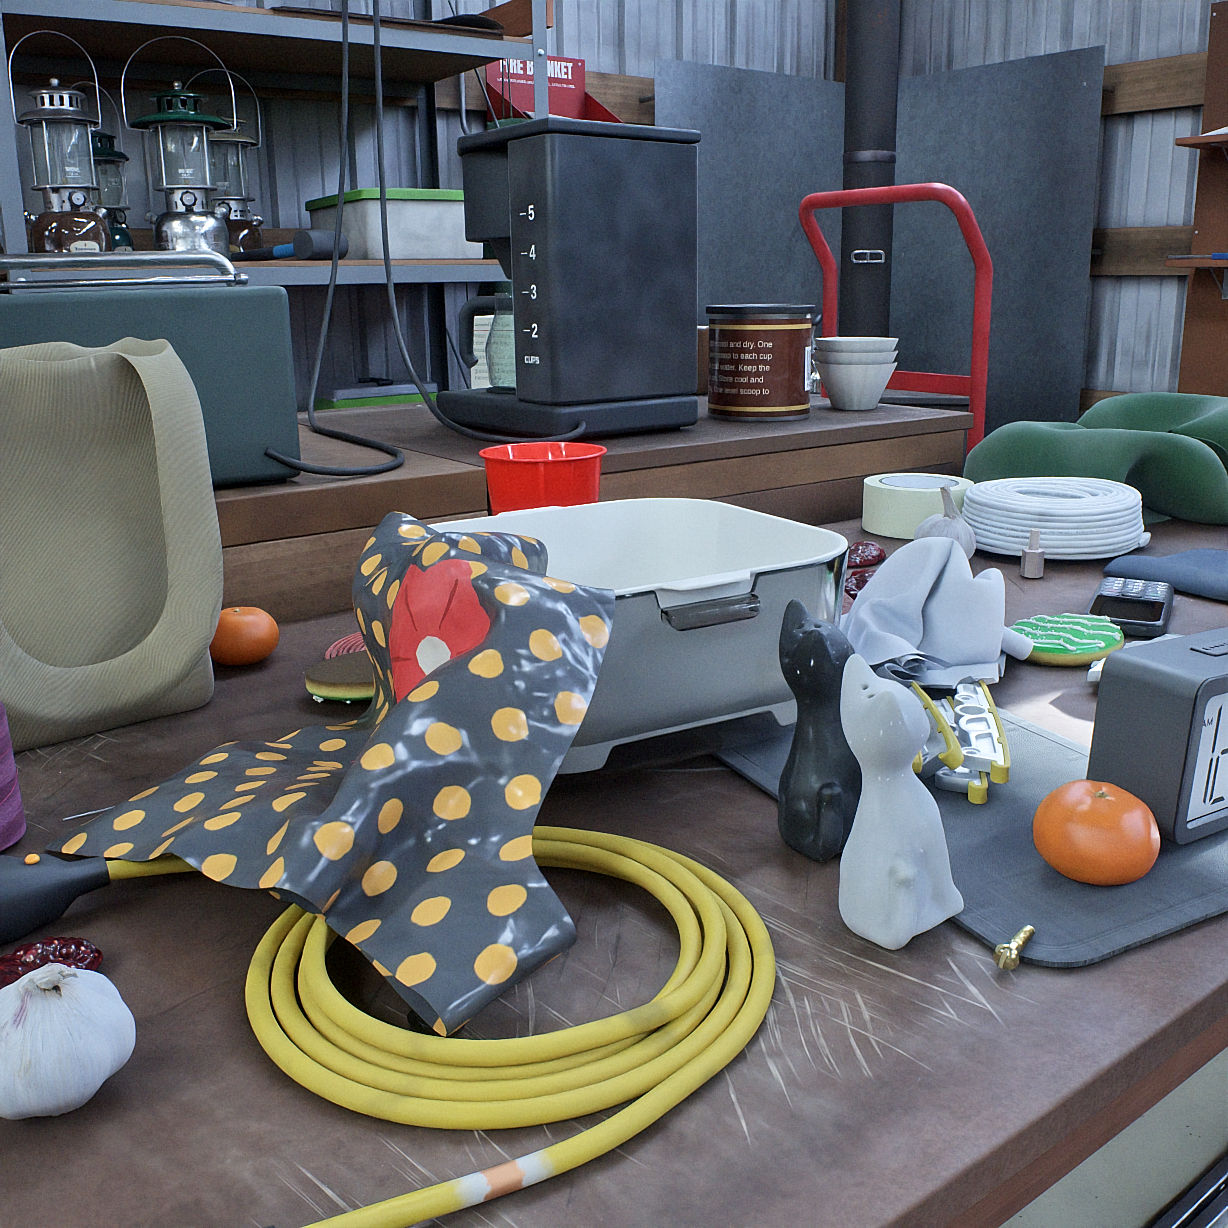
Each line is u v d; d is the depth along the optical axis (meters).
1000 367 3.611
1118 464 1.180
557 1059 0.375
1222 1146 0.924
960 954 0.444
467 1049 0.368
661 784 0.602
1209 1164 0.905
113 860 0.486
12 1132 0.350
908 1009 0.410
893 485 1.178
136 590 0.675
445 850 0.451
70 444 0.643
